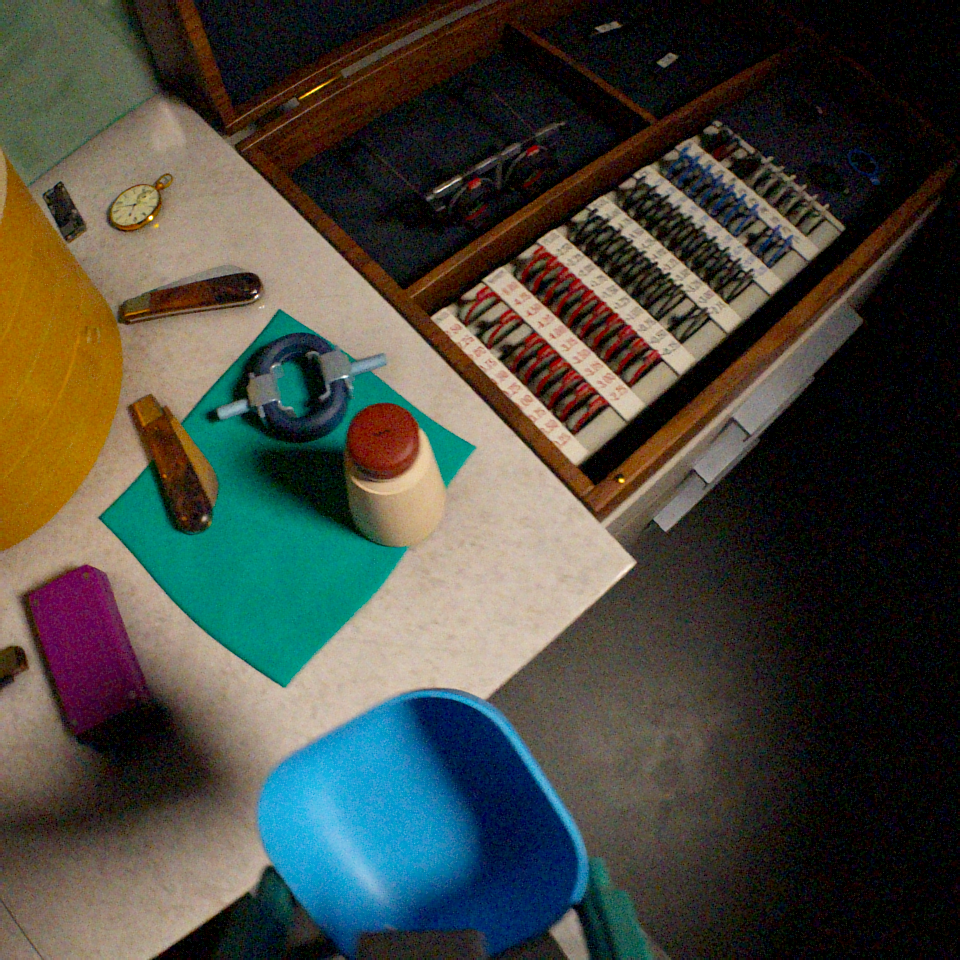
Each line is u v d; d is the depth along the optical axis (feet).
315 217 1.991
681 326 2.058
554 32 2.533
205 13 1.737
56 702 1.492
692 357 2.015
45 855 1.376
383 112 2.375
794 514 4.736
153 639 1.543
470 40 2.347
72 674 1.424
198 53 1.770
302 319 1.784
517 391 1.981
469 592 1.580
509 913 0.837
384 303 1.796
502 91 2.419
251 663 1.526
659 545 4.676
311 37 2.052
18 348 1.269
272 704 1.504
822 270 2.195
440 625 1.558
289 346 1.679
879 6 5.529
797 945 3.842
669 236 2.156
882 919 3.856
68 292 1.449
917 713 4.300
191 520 1.574
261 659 1.528
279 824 0.842
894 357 5.115
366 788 0.923
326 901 0.830
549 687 4.407
